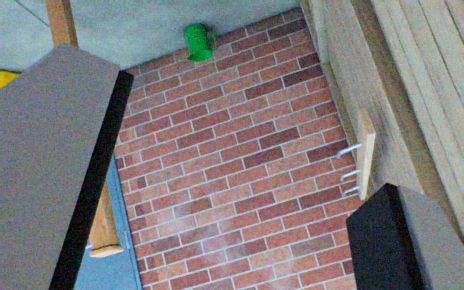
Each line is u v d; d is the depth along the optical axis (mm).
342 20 1696
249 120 2869
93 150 51
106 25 2629
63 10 2210
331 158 2718
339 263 2595
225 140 2876
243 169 2816
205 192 2838
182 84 3012
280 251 2675
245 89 2914
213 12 2776
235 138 2865
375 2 1085
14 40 2545
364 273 69
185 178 2882
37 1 2309
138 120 3027
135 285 2807
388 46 1099
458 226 991
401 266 63
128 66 3100
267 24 2969
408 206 70
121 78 59
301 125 2794
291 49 2902
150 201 2901
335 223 2642
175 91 3012
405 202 70
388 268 65
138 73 3095
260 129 2843
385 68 1090
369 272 68
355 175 2671
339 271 2587
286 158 2774
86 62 58
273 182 2762
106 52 2880
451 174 918
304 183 2723
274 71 2897
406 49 948
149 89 3055
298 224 2684
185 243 2802
